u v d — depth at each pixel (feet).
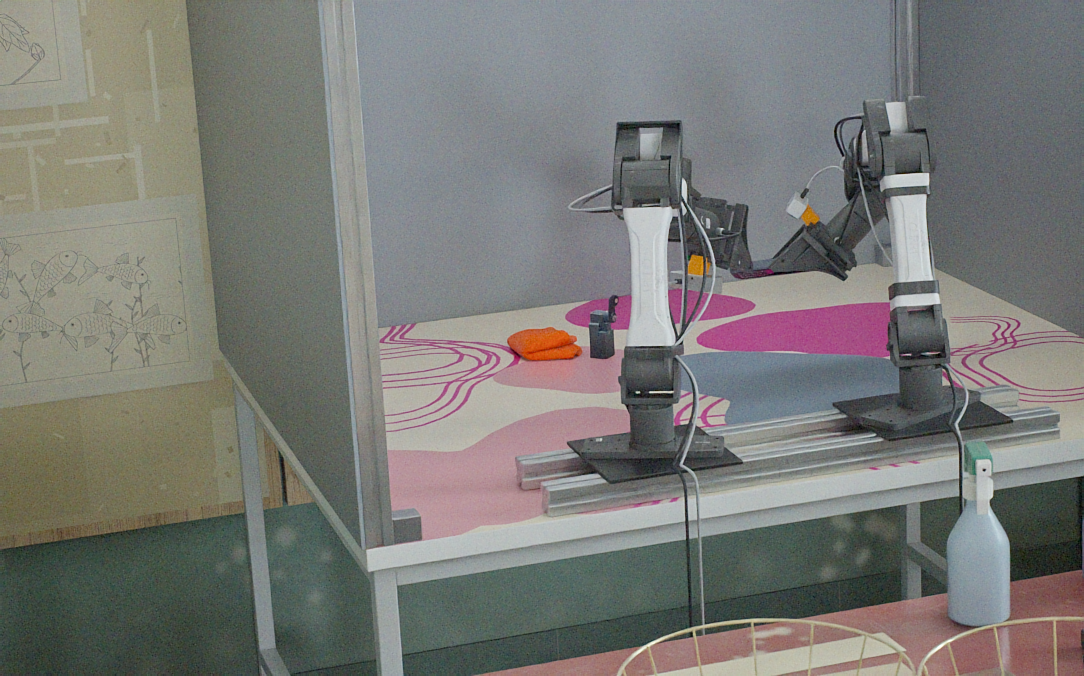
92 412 14.044
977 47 13.987
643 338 11.110
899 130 11.799
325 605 14.970
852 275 14.868
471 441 12.041
